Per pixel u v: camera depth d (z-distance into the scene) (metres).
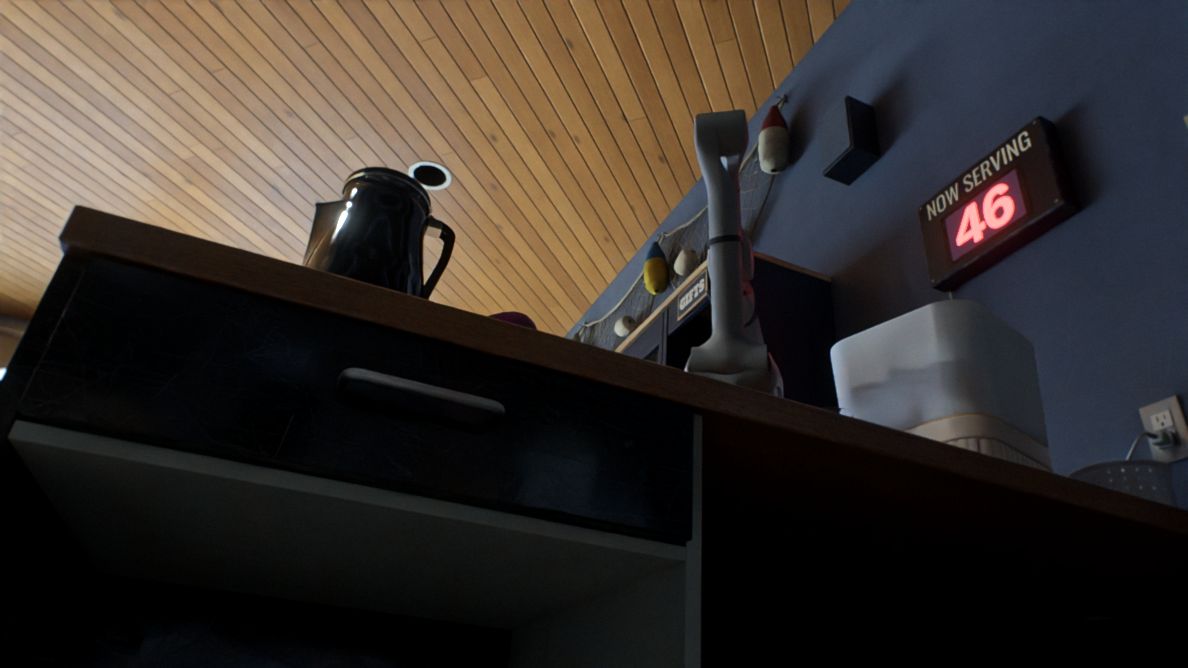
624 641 0.858
